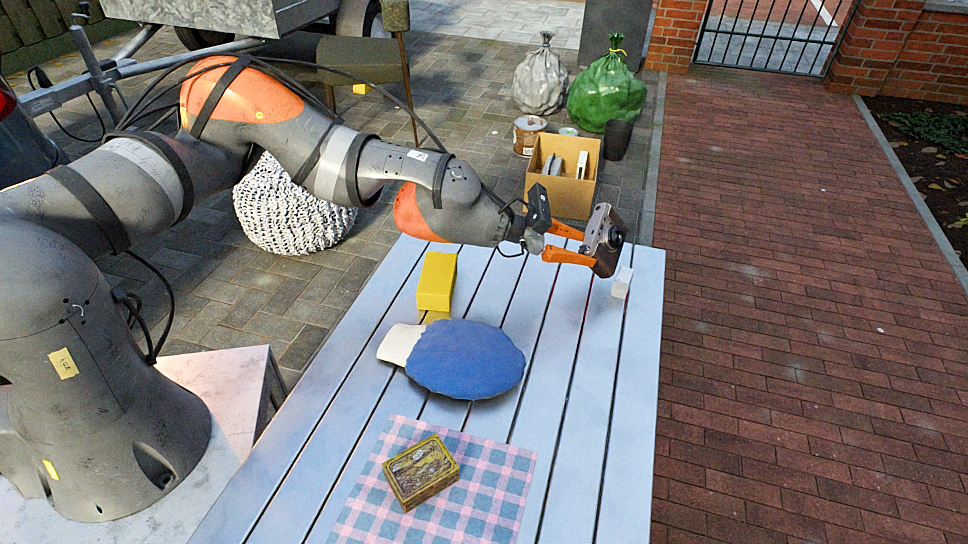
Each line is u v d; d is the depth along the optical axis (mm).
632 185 2736
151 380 771
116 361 672
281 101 833
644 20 3636
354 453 787
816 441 1626
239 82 804
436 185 851
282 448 791
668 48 3866
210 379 960
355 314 1005
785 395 1754
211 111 810
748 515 1450
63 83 2353
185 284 2101
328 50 2764
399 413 841
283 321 1961
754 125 3305
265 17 2755
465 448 794
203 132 837
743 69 3888
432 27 4676
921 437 1645
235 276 2146
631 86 2973
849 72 3633
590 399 869
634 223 2480
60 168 673
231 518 712
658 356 942
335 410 843
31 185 651
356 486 745
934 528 1435
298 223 2051
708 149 3055
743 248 2353
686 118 3362
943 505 1482
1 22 3554
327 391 870
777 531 1419
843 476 1541
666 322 1997
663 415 1686
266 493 739
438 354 879
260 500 731
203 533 696
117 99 3402
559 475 768
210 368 979
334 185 871
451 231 908
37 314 560
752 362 1858
